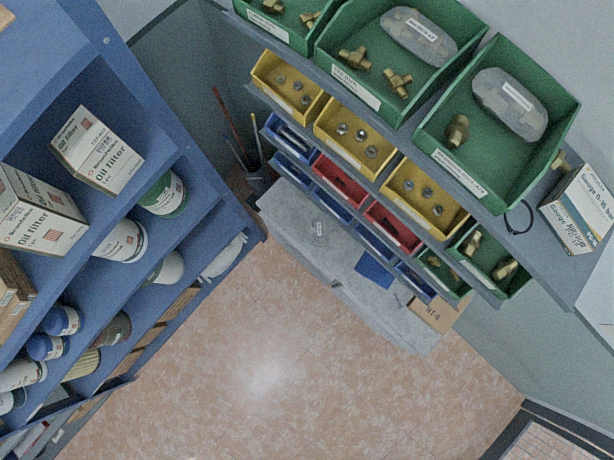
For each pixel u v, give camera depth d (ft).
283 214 4.039
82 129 1.812
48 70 1.135
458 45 1.369
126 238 2.949
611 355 2.339
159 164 2.297
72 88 2.445
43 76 1.130
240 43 3.307
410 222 1.936
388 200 1.960
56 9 1.199
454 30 1.315
